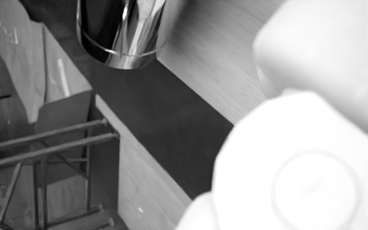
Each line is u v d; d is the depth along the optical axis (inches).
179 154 106.00
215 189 1.98
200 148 99.41
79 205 158.33
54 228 182.60
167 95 105.23
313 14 2.02
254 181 1.97
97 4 13.95
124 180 128.46
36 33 153.25
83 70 136.20
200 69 16.04
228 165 1.98
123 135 123.84
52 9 144.75
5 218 237.82
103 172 138.88
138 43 14.80
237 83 14.74
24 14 160.90
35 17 156.59
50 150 119.05
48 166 144.13
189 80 16.64
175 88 102.32
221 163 1.98
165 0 13.58
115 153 130.52
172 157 108.47
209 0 15.02
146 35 14.58
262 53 2.17
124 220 133.19
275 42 2.10
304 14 2.06
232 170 1.98
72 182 159.31
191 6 15.77
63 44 143.49
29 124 182.27
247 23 13.92
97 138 124.23
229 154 1.98
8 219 229.63
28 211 205.04
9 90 193.38
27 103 172.20
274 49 2.08
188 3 15.87
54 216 180.00
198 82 16.26
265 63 2.18
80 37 15.62
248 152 1.98
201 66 15.97
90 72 132.94
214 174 97.36
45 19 150.45
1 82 199.69
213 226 2.02
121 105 122.61
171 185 110.40
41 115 130.26
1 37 187.40
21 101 184.37
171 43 17.05
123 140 124.25
